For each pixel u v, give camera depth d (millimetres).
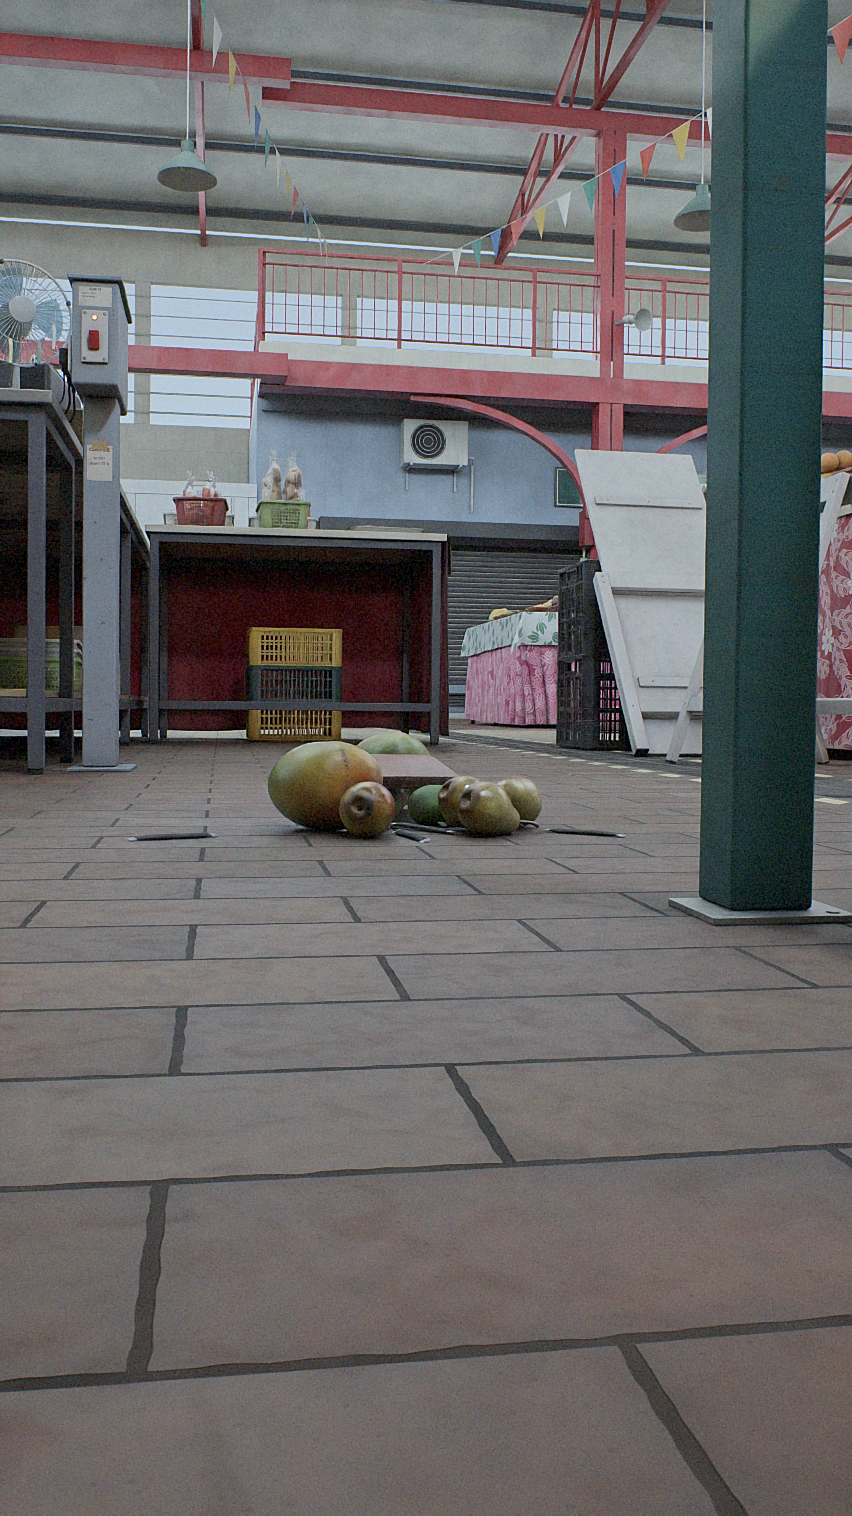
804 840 959
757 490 942
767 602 946
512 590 15444
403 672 5868
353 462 14969
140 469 18758
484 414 14289
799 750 955
